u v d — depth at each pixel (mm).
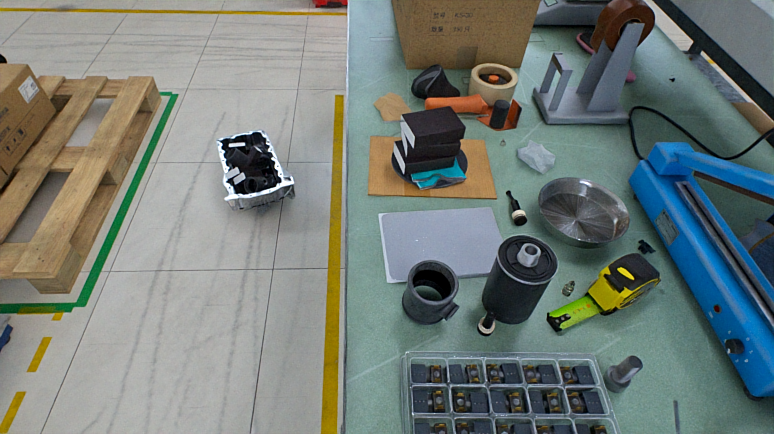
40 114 1947
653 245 763
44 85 2182
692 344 645
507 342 638
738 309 610
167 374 1416
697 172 718
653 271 628
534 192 838
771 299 621
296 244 1769
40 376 1399
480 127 963
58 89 2195
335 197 1942
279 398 1378
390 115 972
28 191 1721
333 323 1549
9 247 1568
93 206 1837
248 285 1639
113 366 1427
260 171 1861
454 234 759
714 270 651
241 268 1687
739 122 1004
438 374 585
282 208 1892
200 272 1669
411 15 1004
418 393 572
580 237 754
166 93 2409
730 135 972
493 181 849
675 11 1303
